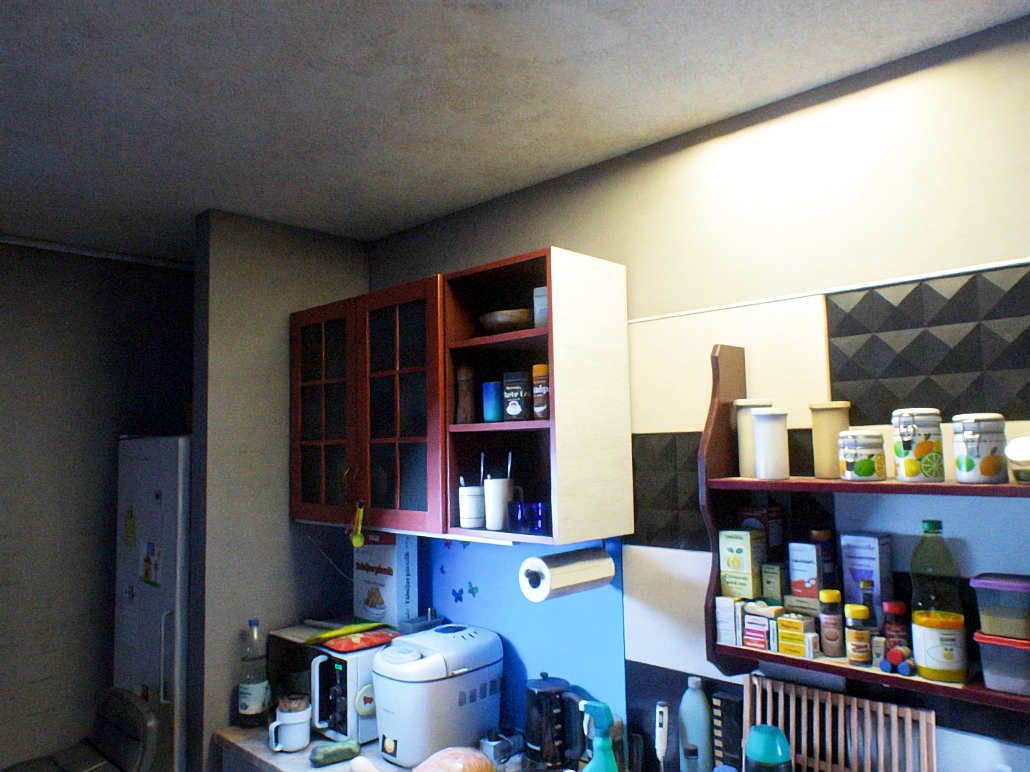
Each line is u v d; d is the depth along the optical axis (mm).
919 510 1543
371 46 1525
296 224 2719
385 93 1728
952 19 1468
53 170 2156
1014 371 1444
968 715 1468
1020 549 1419
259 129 1908
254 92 1710
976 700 1285
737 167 1871
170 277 3208
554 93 1744
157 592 2620
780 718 1679
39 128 1877
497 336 1985
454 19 1434
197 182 2275
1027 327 1430
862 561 1538
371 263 2947
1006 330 1453
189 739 2449
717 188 1907
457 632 2237
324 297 2805
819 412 1590
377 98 1752
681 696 1905
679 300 1970
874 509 1604
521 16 1428
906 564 1555
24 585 2754
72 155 2050
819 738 1663
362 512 2325
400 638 2232
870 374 1626
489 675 2195
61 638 2826
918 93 1587
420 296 2180
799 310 1736
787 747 1580
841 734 1586
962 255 1517
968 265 1508
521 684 2286
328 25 1446
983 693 1279
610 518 1952
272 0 1362
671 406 1963
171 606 2532
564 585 1853
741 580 1629
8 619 2712
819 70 1661
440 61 1589
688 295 1952
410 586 2478
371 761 2126
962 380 1503
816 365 1703
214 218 2523
